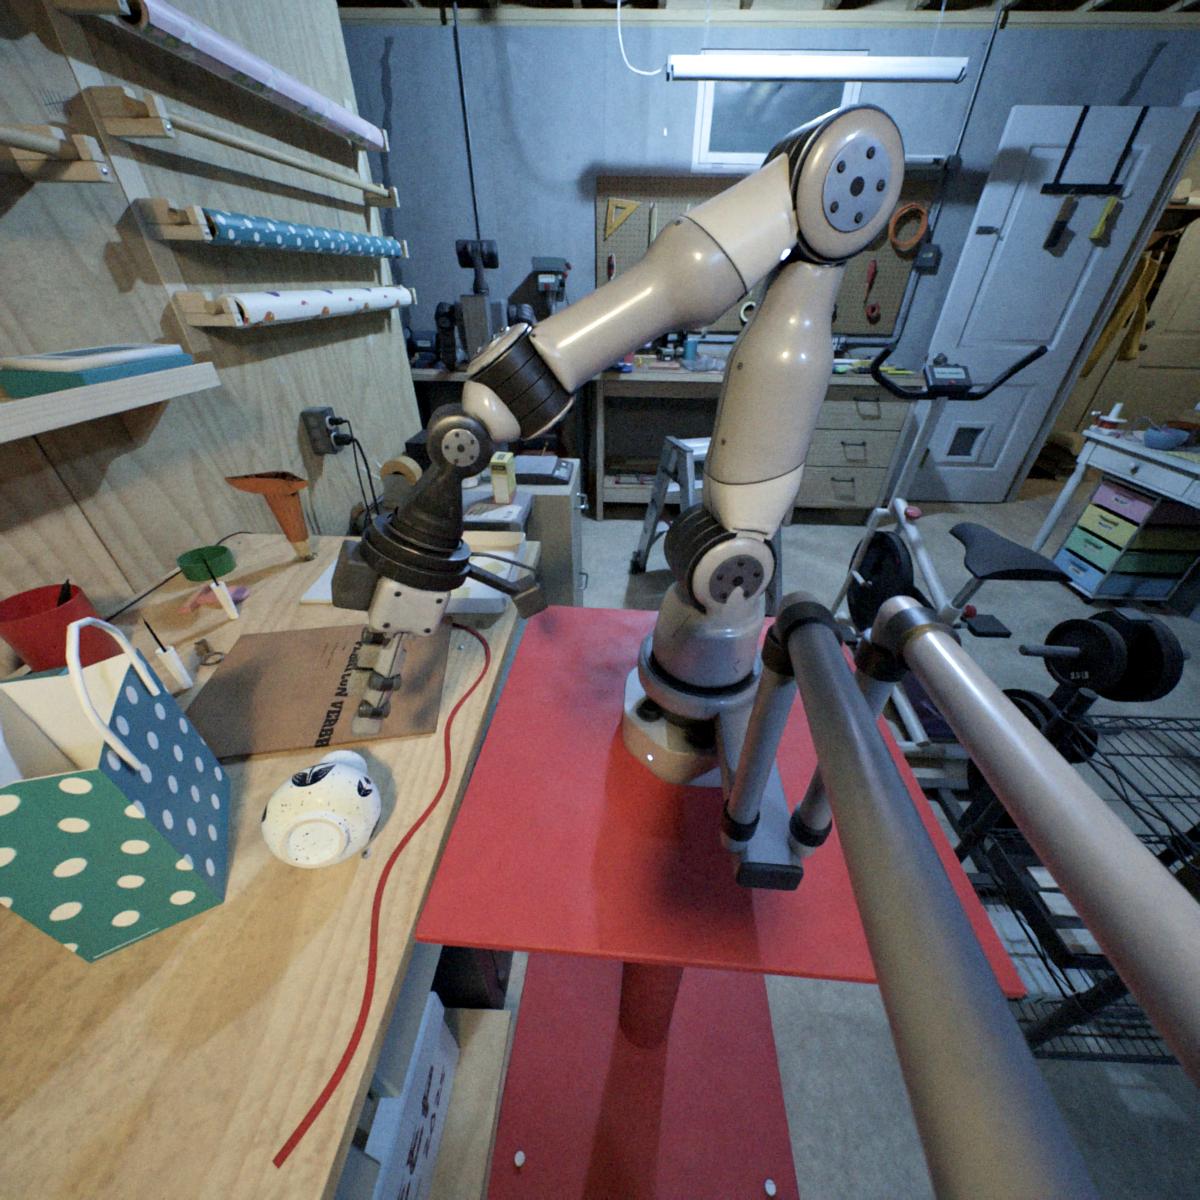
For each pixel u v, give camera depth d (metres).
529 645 0.619
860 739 0.123
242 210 0.934
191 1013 0.325
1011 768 0.121
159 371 0.657
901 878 0.089
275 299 0.914
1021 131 2.367
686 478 1.877
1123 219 2.542
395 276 2.909
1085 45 2.300
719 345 3.063
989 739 0.131
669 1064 0.956
